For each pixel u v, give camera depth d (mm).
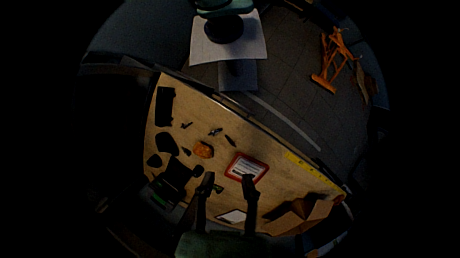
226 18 209
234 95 1142
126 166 450
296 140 1150
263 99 1103
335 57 708
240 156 332
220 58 357
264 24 835
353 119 856
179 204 509
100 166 229
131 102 358
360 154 897
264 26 846
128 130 409
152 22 327
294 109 1067
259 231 506
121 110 366
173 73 678
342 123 944
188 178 401
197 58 367
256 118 1167
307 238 361
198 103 315
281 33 836
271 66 993
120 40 200
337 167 1112
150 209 342
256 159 332
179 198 364
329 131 1029
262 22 828
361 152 879
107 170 274
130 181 383
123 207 198
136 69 209
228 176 354
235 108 919
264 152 322
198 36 338
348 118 891
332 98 912
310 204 313
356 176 751
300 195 351
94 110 246
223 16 195
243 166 337
